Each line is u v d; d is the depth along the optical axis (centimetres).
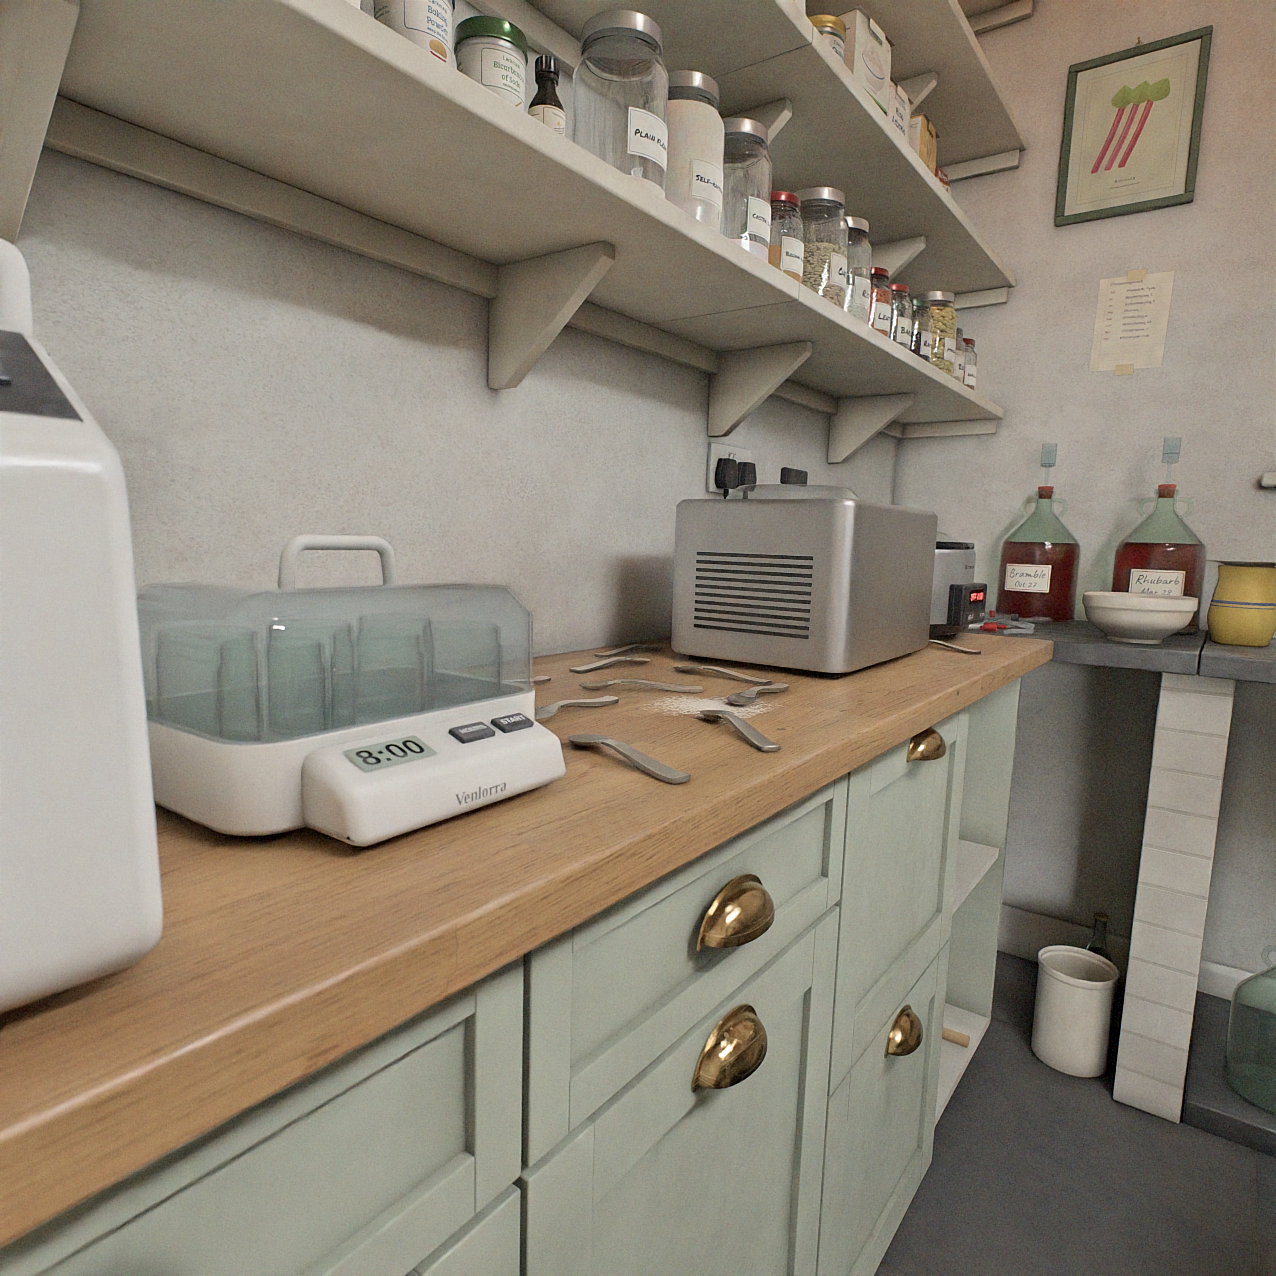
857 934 88.4
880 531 104.8
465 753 48.9
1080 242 192.3
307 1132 35.2
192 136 68.1
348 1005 31.7
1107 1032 164.7
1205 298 179.2
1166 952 151.0
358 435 88.0
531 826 47.7
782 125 120.7
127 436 69.9
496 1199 45.4
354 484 88.2
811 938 77.8
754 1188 74.8
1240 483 178.3
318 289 82.6
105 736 27.7
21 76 50.4
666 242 89.3
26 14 48.6
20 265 33.3
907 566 115.5
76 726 27.0
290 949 33.0
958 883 143.2
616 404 122.9
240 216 75.7
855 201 153.3
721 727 74.2
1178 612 146.9
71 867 26.9
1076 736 202.0
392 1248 38.8
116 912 28.0
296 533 83.3
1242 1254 124.6
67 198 64.7
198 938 33.7
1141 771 194.3
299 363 81.7
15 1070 25.3
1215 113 175.3
